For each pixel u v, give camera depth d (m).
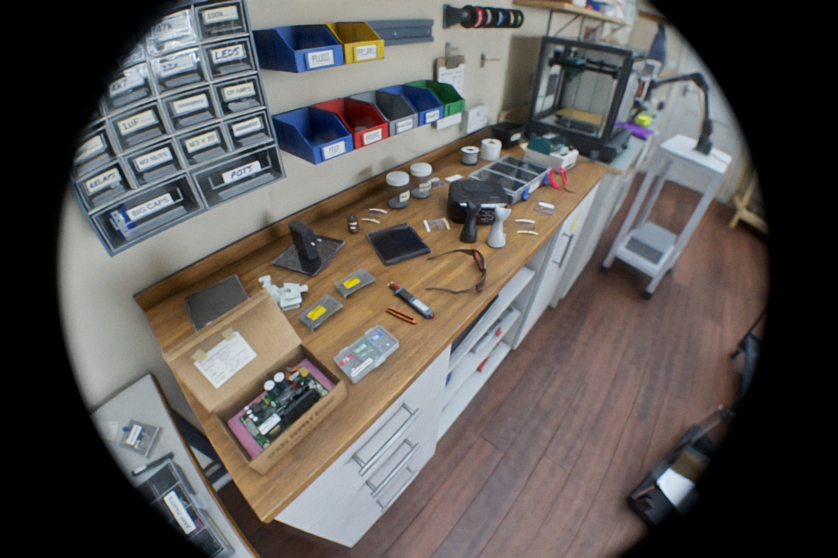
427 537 1.004
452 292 0.664
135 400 0.633
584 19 1.714
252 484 0.399
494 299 1.037
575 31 1.690
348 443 0.459
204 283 0.705
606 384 1.440
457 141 1.268
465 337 0.889
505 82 1.366
